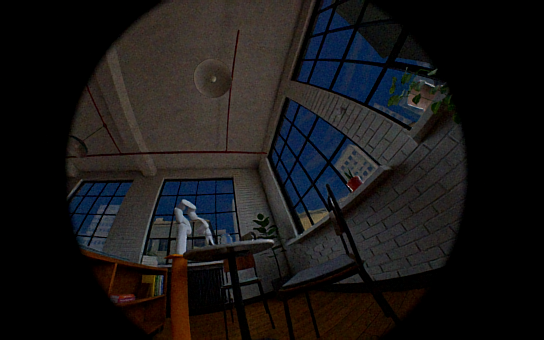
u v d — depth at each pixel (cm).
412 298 30.8
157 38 99.3
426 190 41.7
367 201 78.5
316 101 127.9
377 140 69.9
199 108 206.5
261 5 105.2
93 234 119.8
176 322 41.8
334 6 75.0
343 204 79.8
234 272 69.7
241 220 245.6
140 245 145.8
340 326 41.9
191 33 112.5
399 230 53.7
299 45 143.6
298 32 136.5
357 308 51.0
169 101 175.8
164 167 275.0
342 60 90.8
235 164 343.4
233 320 84.3
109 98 109.6
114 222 148.4
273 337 50.7
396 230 55.5
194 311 109.3
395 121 60.1
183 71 149.7
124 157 210.0
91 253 31.1
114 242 127.3
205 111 214.9
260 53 163.1
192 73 157.3
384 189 66.4
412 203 48.3
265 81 203.6
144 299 58.2
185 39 115.9
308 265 144.2
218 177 321.5
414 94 31.1
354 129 87.5
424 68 34.9
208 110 215.5
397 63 48.4
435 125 35.0
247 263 132.2
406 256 46.5
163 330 59.5
